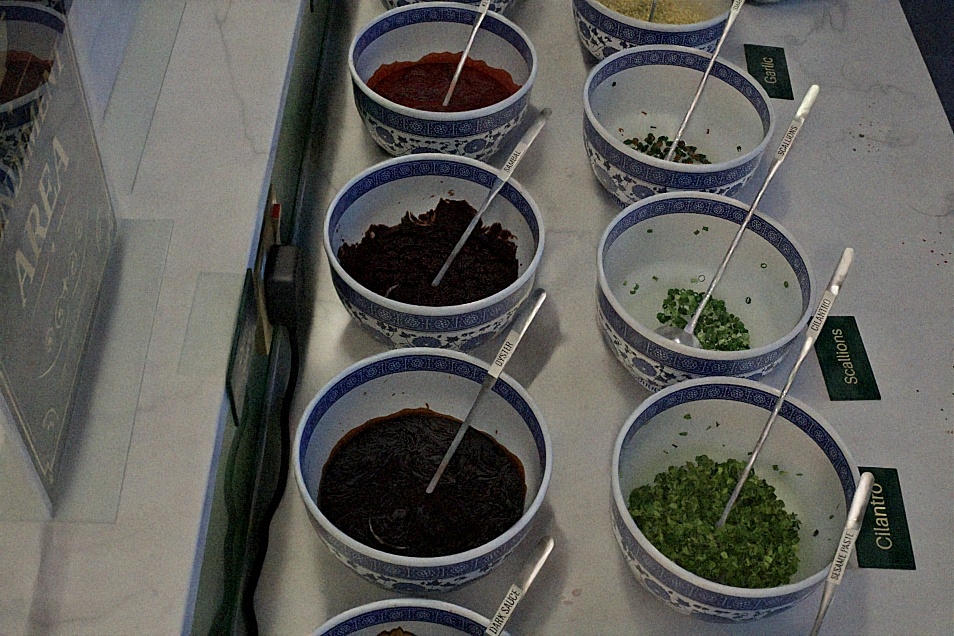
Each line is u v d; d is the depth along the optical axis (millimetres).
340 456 828
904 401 929
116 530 599
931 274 1023
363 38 1050
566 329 962
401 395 841
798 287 896
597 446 889
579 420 904
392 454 831
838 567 671
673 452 846
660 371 856
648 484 835
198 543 601
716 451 851
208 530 678
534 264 868
